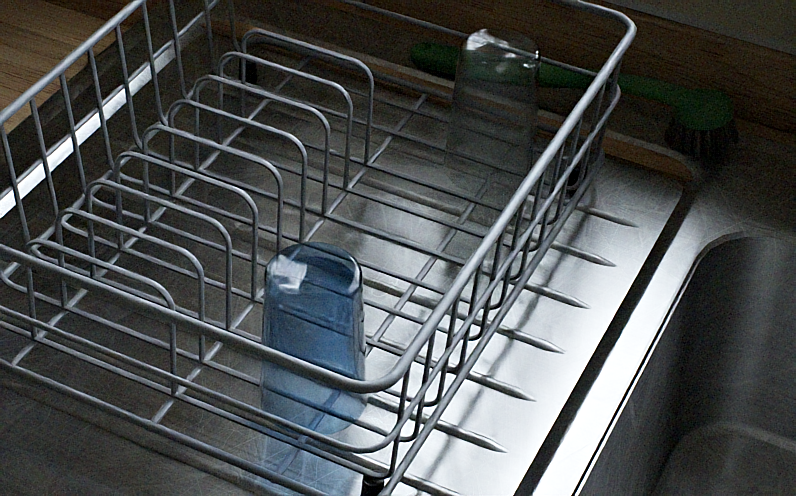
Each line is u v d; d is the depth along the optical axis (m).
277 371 0.924
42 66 1.145
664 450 1.078
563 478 0.861
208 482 0.859
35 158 1.059
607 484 0.924
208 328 0.769
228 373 0.888
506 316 0.967
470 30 1.186
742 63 1.095
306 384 0.917
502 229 0.837
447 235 0.988
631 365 0.929
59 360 0.925
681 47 1.110
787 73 1.083
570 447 0.878
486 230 1.028
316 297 0.974
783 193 1.057
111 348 0.934
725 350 1.086
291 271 0.954
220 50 1.175
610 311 0.973
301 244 0.977
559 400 0.914
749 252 1.035
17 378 0.913
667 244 1.014
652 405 0.990
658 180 1.074
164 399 0.904
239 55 0.996
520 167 1.080
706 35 1.097
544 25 1.152
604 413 0.899
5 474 0.850
